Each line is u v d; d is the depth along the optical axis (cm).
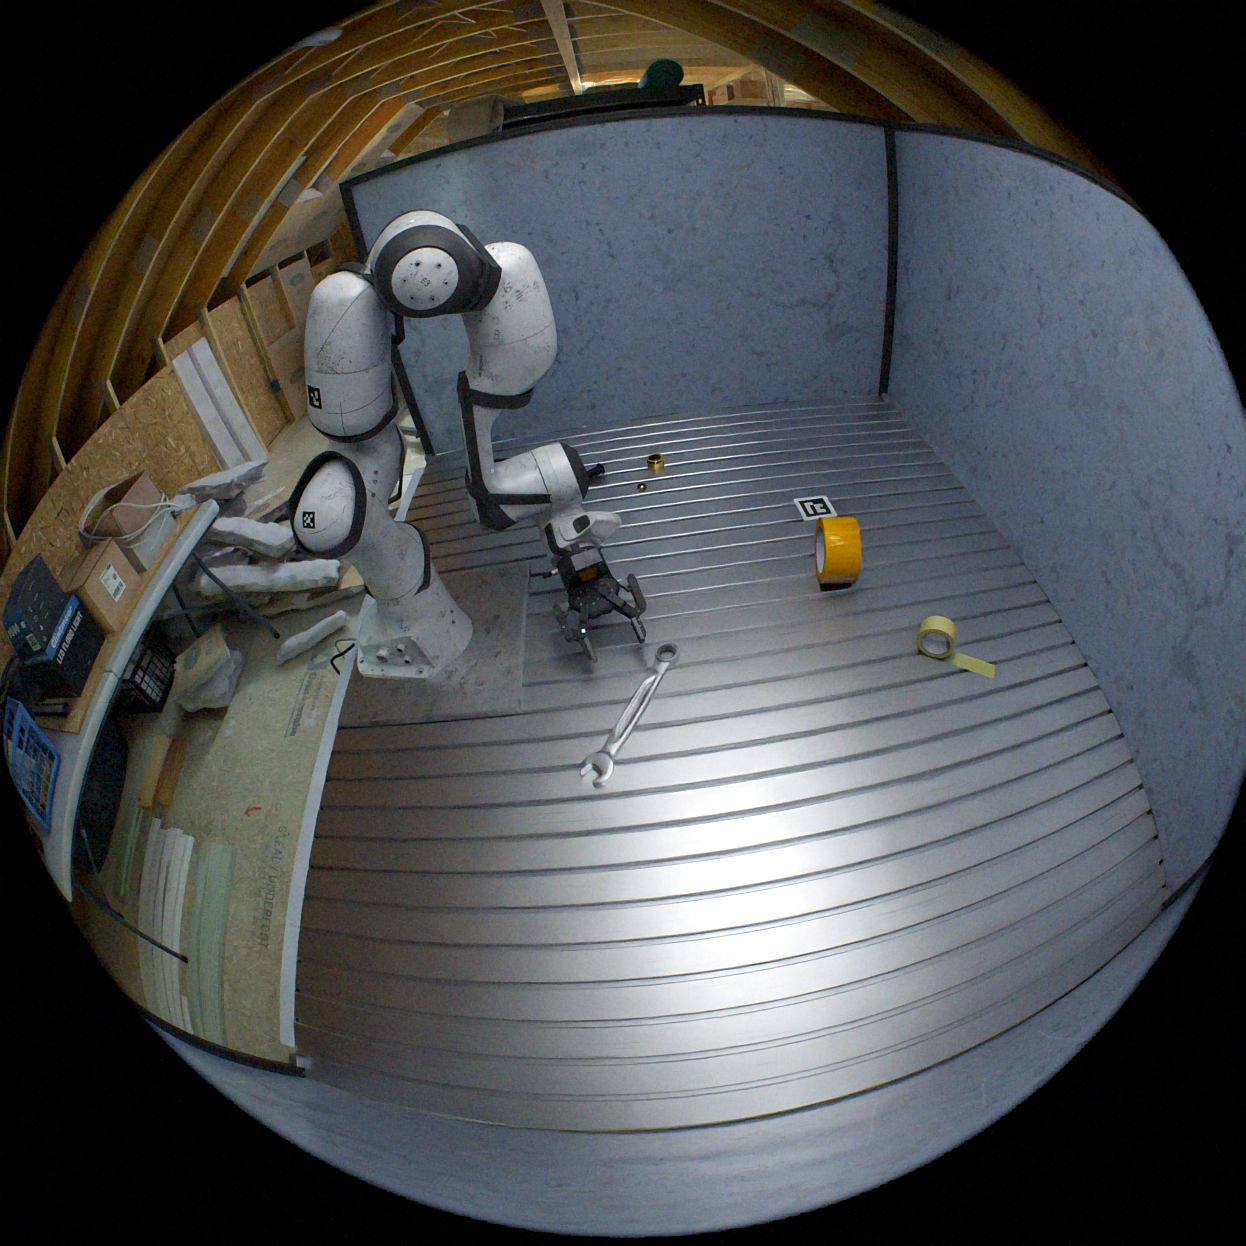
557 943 57.9
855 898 56.5
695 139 91.7
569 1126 40.0
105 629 127.1
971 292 85.2
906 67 88.8
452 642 88.9
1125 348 48.1
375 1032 48.8
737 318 124.5
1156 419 45.9
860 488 111.1
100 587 122.2
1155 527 51.2
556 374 132.9
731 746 75.3
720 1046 46.4
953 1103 19.9
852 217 104.3
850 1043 43.4
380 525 68.2
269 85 101.5
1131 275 38.9
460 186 95.9
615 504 117.1
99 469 194.5
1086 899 45.8
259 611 224.2
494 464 79.0
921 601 87.8
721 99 330.3
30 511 169.8
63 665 102.3
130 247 133.8
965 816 60.4
